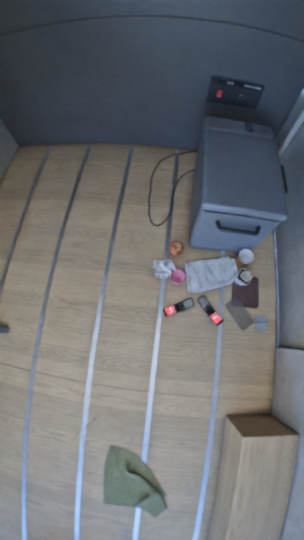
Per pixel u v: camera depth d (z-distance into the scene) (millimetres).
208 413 909
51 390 925
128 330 1007
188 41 686
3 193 1217
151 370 959
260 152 808
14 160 1293
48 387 928
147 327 1012
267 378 949
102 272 1081
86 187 1220
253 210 732
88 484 807
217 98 927
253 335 1004
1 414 880
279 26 555
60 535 715
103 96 980
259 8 509
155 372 957
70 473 819
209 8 545
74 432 876
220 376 954
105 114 1094
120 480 815
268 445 664
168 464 844
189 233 1126
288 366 859
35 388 924
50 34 647
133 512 772
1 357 957
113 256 1105
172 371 960
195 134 1186
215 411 910
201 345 992
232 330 1011
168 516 768
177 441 874
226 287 1067
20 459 823
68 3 530
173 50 731
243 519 582
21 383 928
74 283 1065
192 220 1026
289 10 486
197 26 620
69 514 755
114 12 580
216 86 865
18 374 939
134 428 889
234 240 973
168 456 854
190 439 877
